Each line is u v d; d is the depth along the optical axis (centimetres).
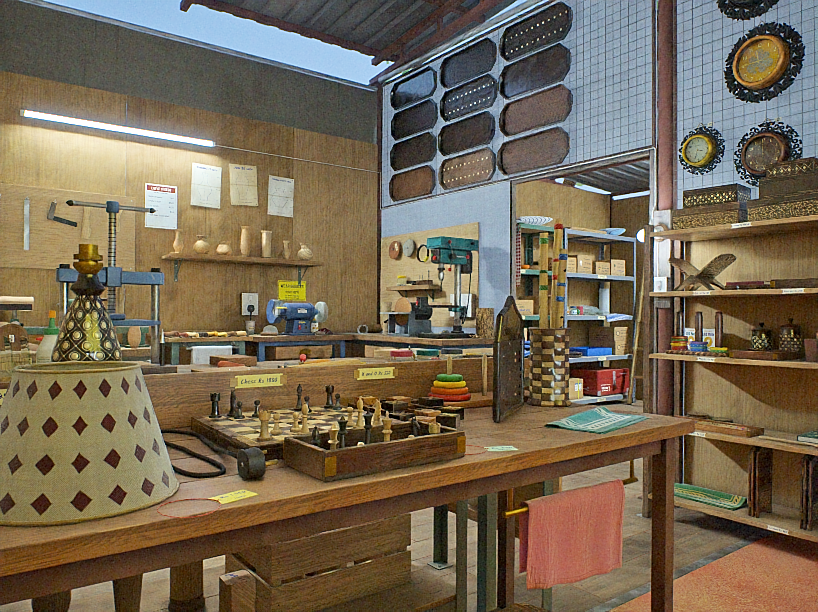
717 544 259.8
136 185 415.9
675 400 310.5
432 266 474.0
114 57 409.8
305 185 491.4
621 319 661.1
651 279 294.0
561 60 374.5
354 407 131.0
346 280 513.9
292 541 159.6
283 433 97.8
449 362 143.8
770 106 282.2
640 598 210.4
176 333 381.4
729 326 293.5
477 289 434.0
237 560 174.7
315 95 499.8
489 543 181.3
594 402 636.6
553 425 119.3
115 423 67.5
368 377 139.3
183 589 161.9
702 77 306.0
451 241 402.5
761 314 282.0
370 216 528.0
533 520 106.7
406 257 500.6
